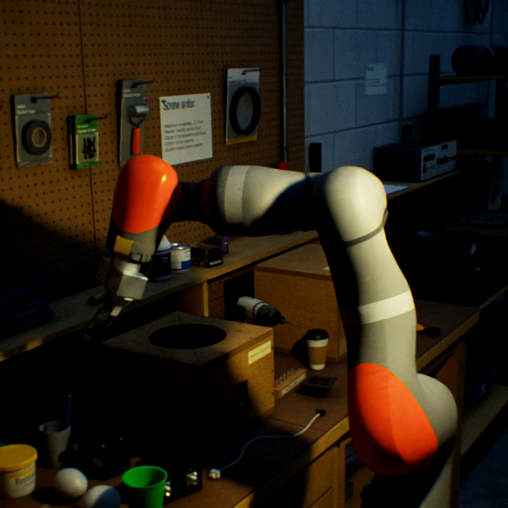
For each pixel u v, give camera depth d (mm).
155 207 1592
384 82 3743
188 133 2540
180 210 1701
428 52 4142
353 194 1438
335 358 2428
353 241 1446
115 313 1660
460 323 2762
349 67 3442
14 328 1888
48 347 2153
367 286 1481
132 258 1623
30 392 2118
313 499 2014
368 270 1470
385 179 3627
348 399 1515
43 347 2138
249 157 2845
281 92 2971
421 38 4046
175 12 2425
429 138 3992
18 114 1962
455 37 4434
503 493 3374
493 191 4355
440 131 4410
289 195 1556
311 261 2544
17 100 1952
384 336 1486
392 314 1490
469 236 3314
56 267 2143
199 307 2414
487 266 3730
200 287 2396
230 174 1553
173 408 1883
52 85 2060
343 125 3458
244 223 1545
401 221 4061
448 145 3731
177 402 1872
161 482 1552
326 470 2056
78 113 2145
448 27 4331
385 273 1481
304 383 2183
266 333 2029
